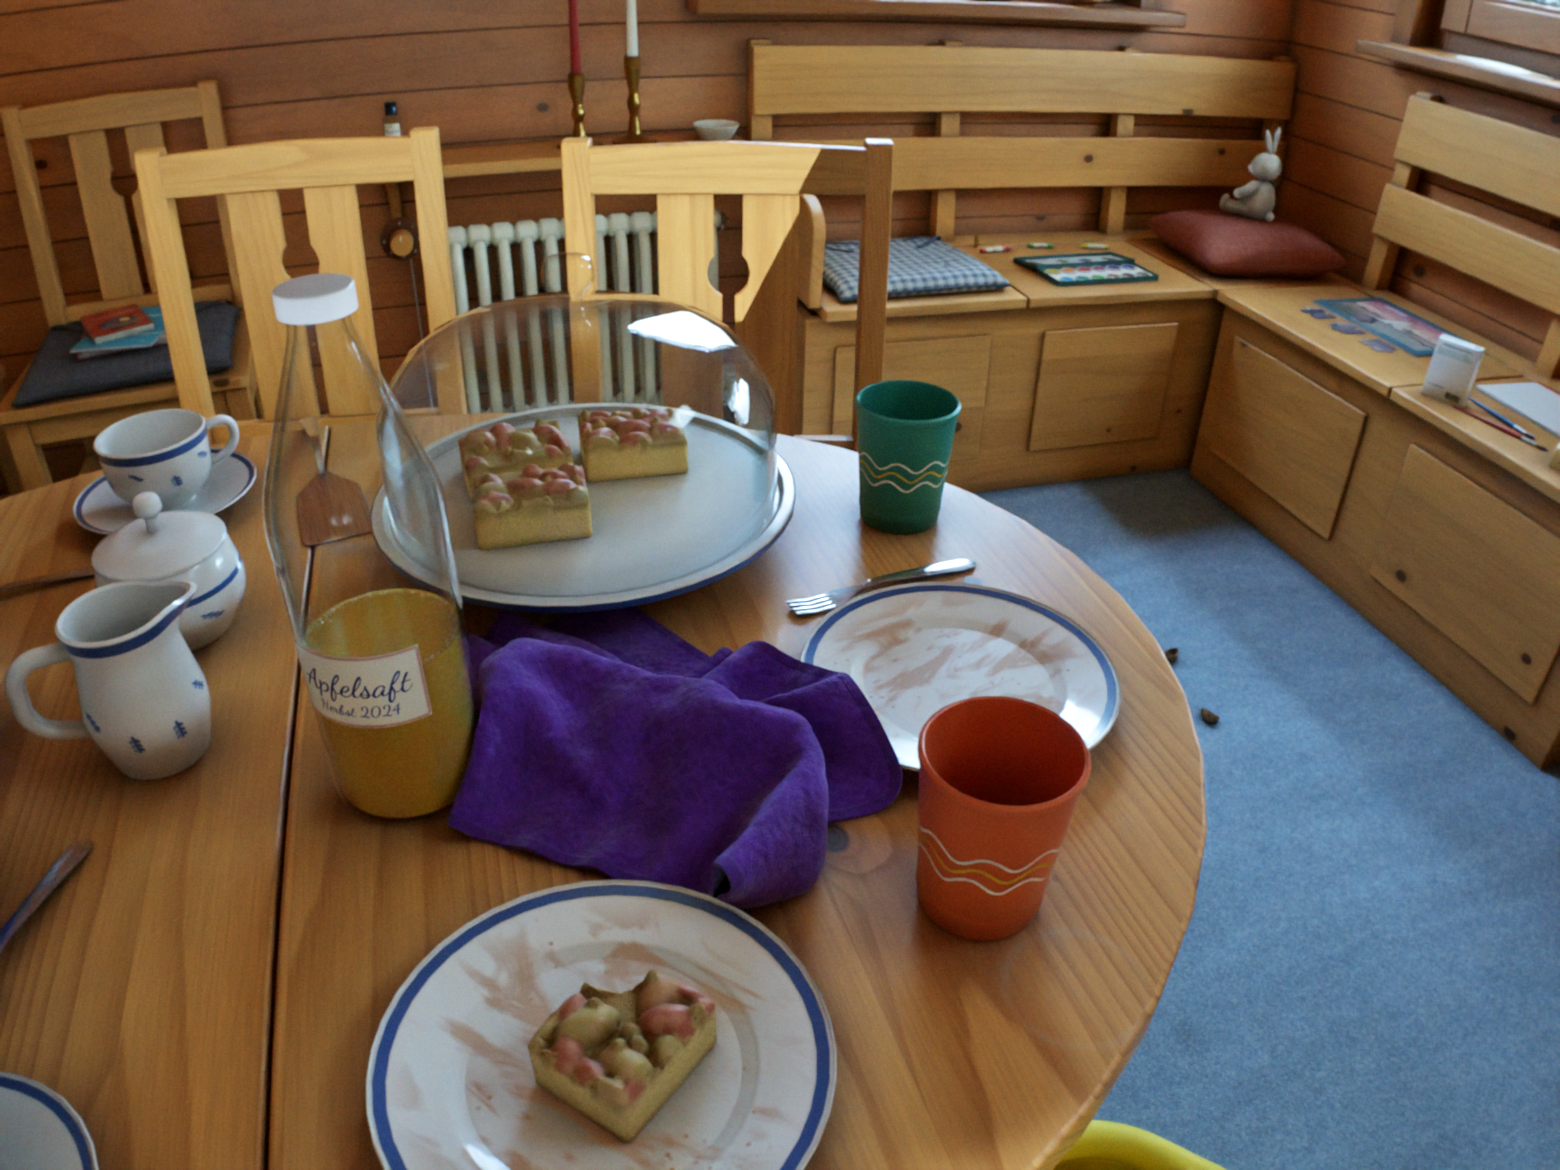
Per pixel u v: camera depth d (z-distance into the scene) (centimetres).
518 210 221.7
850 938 50.4
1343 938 137.6
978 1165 40.8
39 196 183.9
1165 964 49.2
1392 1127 113.8
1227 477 237.3
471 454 77.5
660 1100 41.6
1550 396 182.9
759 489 79.5
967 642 69.4
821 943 50.1
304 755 59.5
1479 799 159.9
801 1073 42.8
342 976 47.2
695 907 49.8
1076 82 235.9
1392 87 223.6
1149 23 227.6
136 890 50.4
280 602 72.1
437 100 205.2
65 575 73.0
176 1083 41.8
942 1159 41.0
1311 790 161.9
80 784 56.4
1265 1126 114.8
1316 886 145.4
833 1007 47.1
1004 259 236.1
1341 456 201.1
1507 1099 115.8
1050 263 232.8
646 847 54.3
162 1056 42.8
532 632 66.8
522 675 58.9
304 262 213.5
